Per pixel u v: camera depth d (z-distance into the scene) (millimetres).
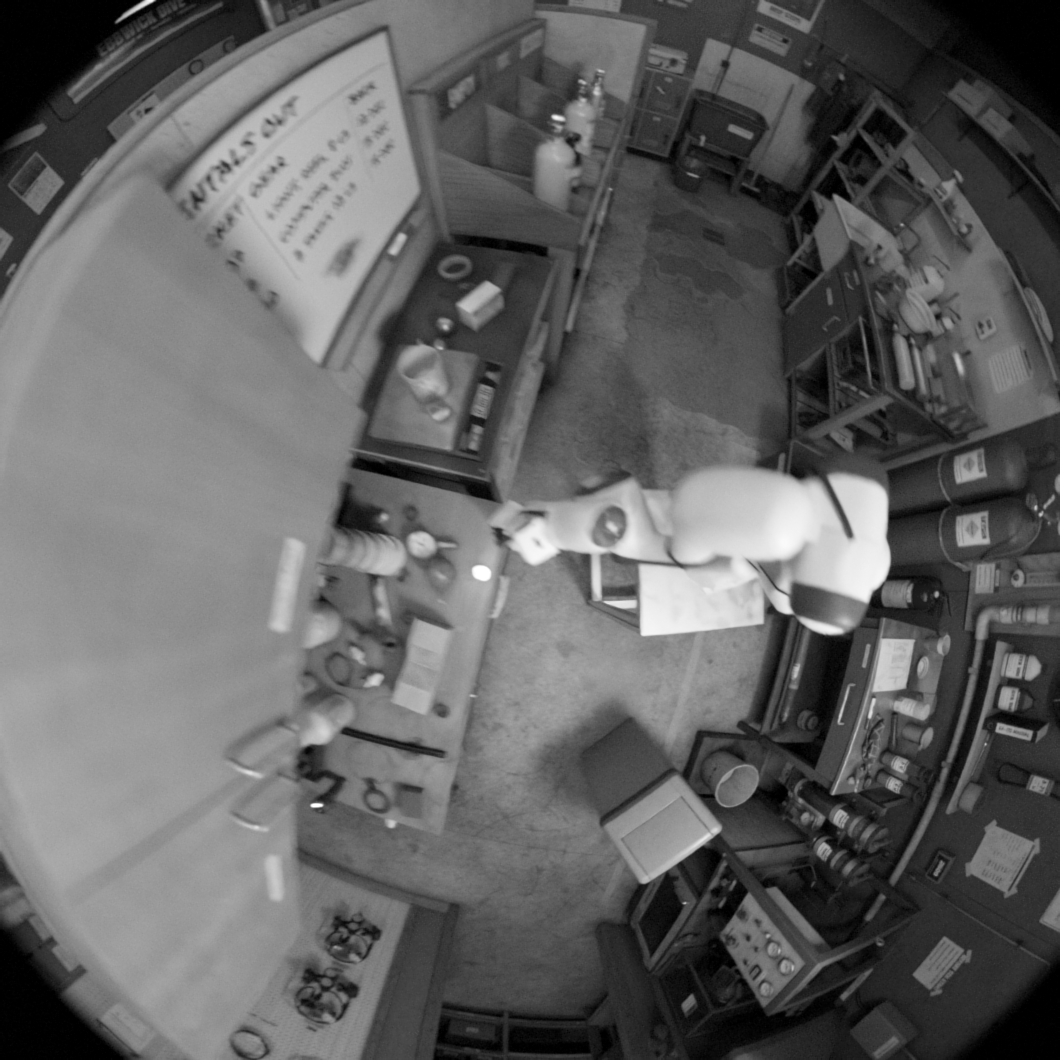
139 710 164
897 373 1100
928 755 926
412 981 947
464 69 495
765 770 1806
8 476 53
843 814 962
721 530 406
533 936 1630
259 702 345
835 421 1515
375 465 1082
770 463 1797
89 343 88
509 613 1841
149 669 181
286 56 155
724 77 1321
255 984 182
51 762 65
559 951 1618
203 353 186
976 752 618
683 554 523
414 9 232
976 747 620
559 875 1700
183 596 221
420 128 573
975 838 469
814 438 1748
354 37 213
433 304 988
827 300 1544
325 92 277
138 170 114
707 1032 603
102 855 76
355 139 428
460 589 956
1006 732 508
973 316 883
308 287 558
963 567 992
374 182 568
